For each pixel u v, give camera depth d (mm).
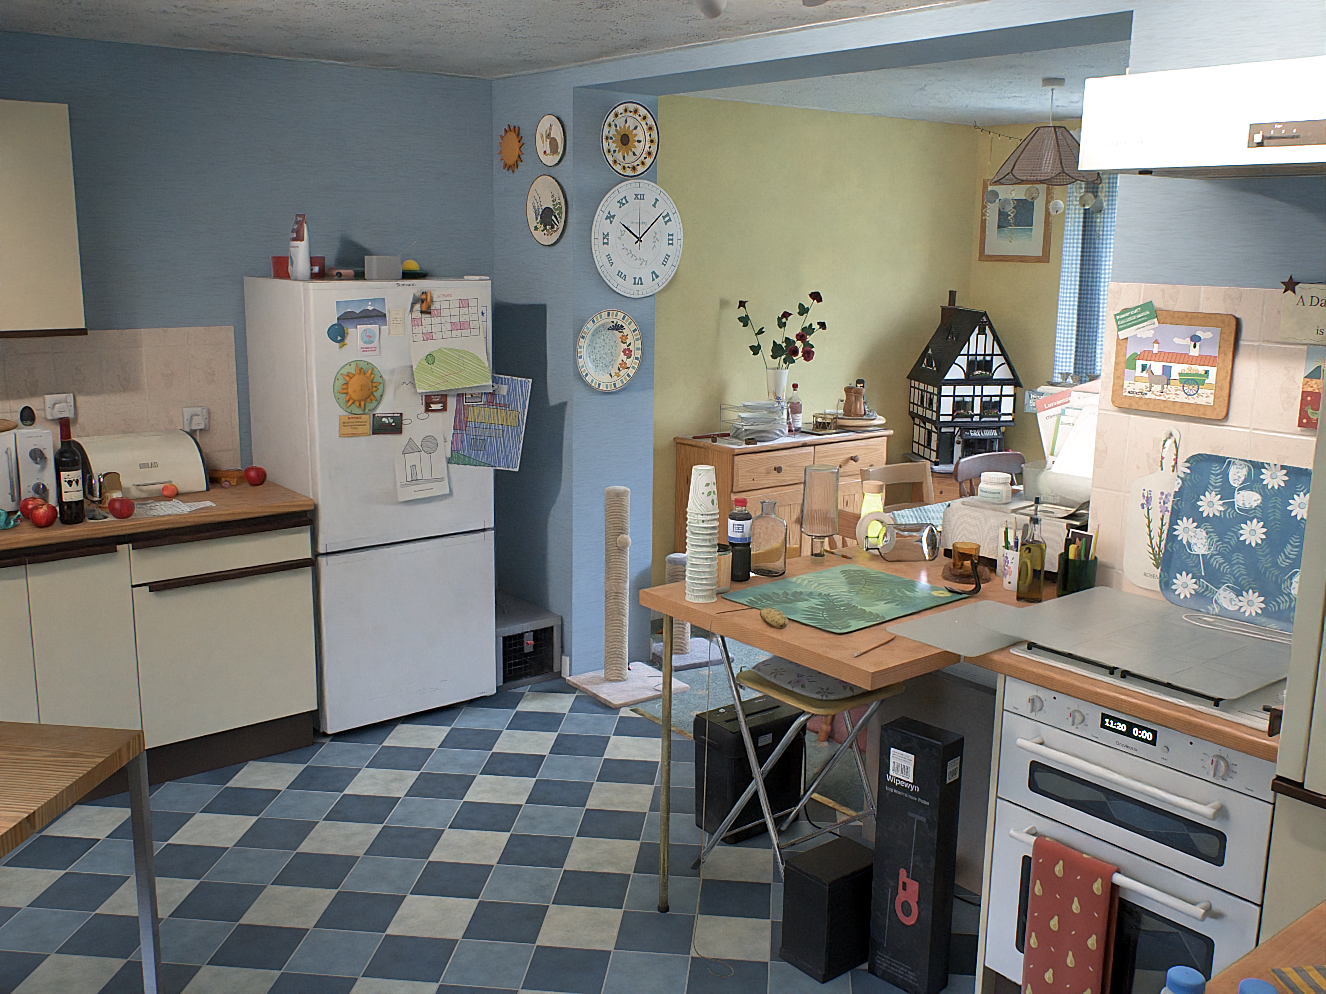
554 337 5014
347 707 4515
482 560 4772
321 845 3769
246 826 3882
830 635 2878
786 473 5800
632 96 4905
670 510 5983
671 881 3588
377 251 4957
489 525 4766
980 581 3351
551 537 5199
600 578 5205
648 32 3899
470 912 3410
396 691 4631
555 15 3618
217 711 4199
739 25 3745
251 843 3775
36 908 3399
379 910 3413
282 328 4386
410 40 4131
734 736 3725
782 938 3202
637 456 5220
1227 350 2877
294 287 4268
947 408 6504
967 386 6497
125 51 4263
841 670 2706
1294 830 2307
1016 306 6888
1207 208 2903
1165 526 3060
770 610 2948
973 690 3468
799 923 3145
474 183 5176
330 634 4424
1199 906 2433
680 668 5311
